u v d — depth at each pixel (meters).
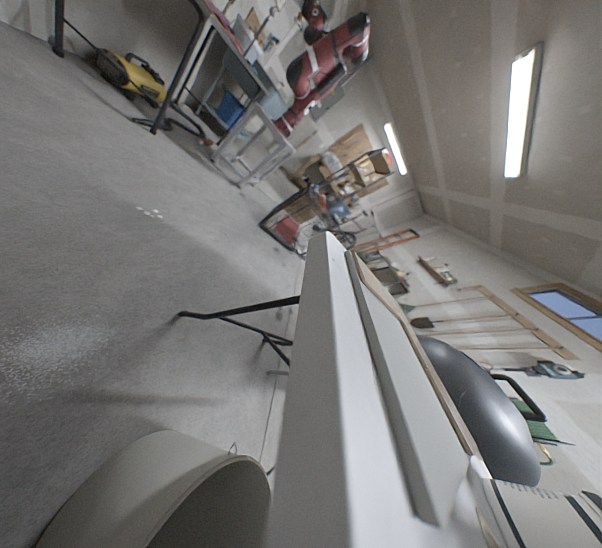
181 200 0.937
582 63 0.945
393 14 1.789
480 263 2.566
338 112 3.025
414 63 1.925
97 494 0.294
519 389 0.471
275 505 0.071
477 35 1.278
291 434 0.088
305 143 3.460
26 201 0.480
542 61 1.071
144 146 0.935
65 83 0.766
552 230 1.670
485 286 2.283
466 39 1.354
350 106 2.946
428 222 4.036
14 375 0.341
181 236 0.815
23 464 0.306
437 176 2.876
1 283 0.383
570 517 0.169
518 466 0.342
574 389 1.351
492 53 1.264
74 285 0.467
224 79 1.679
